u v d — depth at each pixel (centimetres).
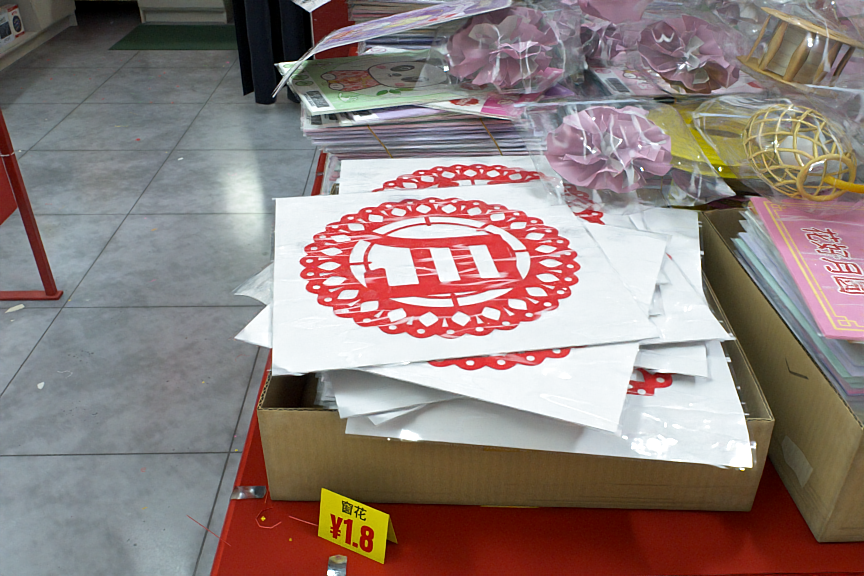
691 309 64.8
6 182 202.7
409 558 59.3
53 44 461.0
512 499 63.1
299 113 361.5
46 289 223.0
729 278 76.0
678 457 54.6
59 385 191.7
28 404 185.6
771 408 67.8
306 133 91.4
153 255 247.1
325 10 323.9
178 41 467.1
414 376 55.1
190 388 191.1
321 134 91.7
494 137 94.1
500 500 63.2
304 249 69.7
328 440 60.1
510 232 72.7
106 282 233.0
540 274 66.4
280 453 60.9
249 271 239.1
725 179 88.3
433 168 87.4
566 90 98.2
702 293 70.7
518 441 55.8
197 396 188.5
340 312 61.1
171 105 369.7
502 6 83.8
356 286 64.4
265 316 61.3
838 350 62.1
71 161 311.2
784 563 59.1
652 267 68.4
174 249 250.5
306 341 57.9
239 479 66.1
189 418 181.8
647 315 64.0
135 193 286.2
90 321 215.4
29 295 224.3
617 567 58.7
